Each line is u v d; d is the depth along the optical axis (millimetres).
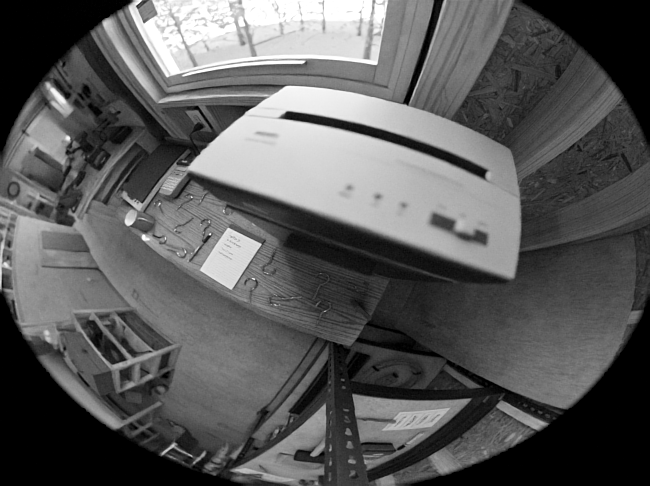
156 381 721
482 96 227
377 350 616
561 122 108
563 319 193
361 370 578
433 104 219
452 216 128
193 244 514
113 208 634
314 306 451
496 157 153
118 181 643
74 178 429
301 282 475
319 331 424
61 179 1765
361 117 169
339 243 200
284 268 489
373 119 168
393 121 167
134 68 200
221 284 471
